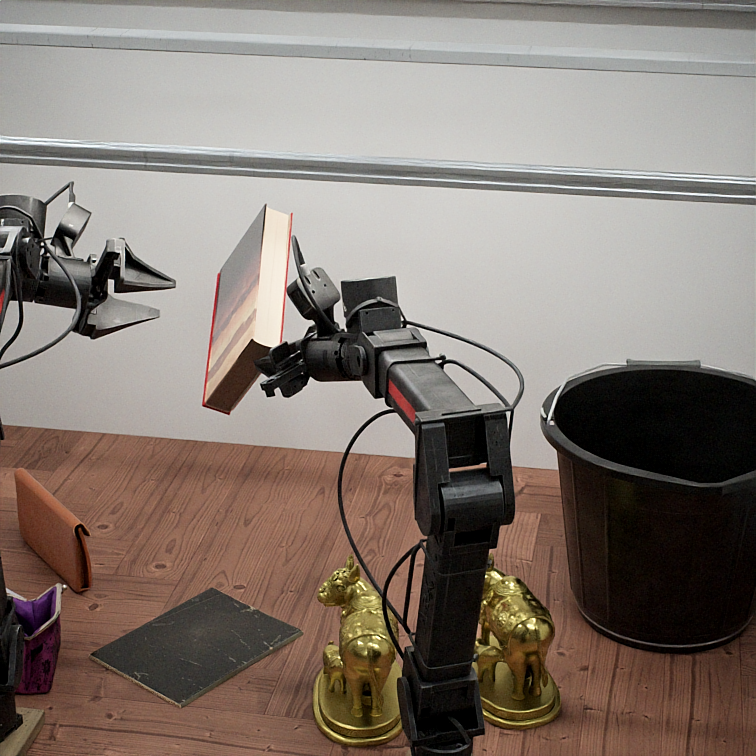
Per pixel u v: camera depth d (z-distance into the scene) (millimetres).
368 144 2349
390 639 1864
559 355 2426
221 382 2028
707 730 1904
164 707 1942
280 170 1488
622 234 2337
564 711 1937
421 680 1734
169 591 2178
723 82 2229
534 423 2475
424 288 2421
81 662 2026
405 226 2388
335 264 2430
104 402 2589
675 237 2325
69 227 1964
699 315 2364
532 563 2247
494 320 2422
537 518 2362
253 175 1493
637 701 1956
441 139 2328
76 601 2154
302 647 2058
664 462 2211
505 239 2370
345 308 1855
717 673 2009
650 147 2281
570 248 2358
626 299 2374
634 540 1969
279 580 2204
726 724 1915
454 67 2284
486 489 1583
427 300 2427
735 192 1428
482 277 2398
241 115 2365
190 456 2537
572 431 2135
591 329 2401
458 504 1574
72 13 2348
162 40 1852
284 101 2346
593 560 2029
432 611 1662
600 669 2016
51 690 1972
